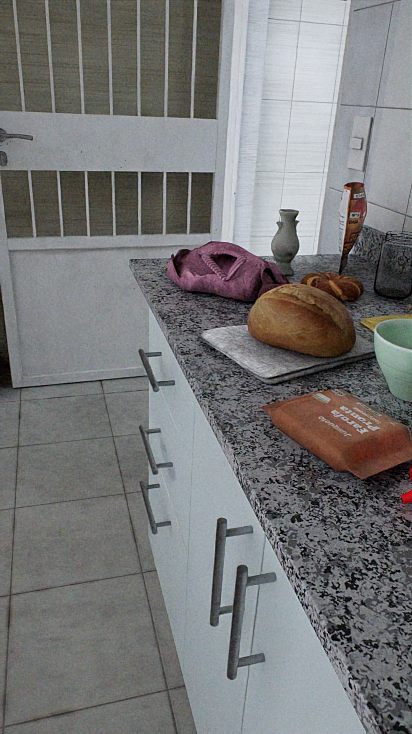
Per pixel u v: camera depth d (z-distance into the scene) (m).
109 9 1.942
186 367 0.743
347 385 0.714
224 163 2.290
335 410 0.585
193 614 1.018
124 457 2.036
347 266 1.232
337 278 1.052
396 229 1.199
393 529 0.476
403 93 1.142
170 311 0.925
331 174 1.467
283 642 0.578
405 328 0.718
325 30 2.367
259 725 0.680
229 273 0.952
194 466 0.919
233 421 0.622
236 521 0.710
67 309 2.381
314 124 2.530
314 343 0.714
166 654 1.331
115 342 2.514
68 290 2.346
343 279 1.019
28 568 1.547
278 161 2.561
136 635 1.373
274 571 0.589
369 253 1.270
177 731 1.171
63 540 1.649
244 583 0.571
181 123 2.173
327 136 2.570
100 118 2.080
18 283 2.272
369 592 0.414
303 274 1.159
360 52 1.294
